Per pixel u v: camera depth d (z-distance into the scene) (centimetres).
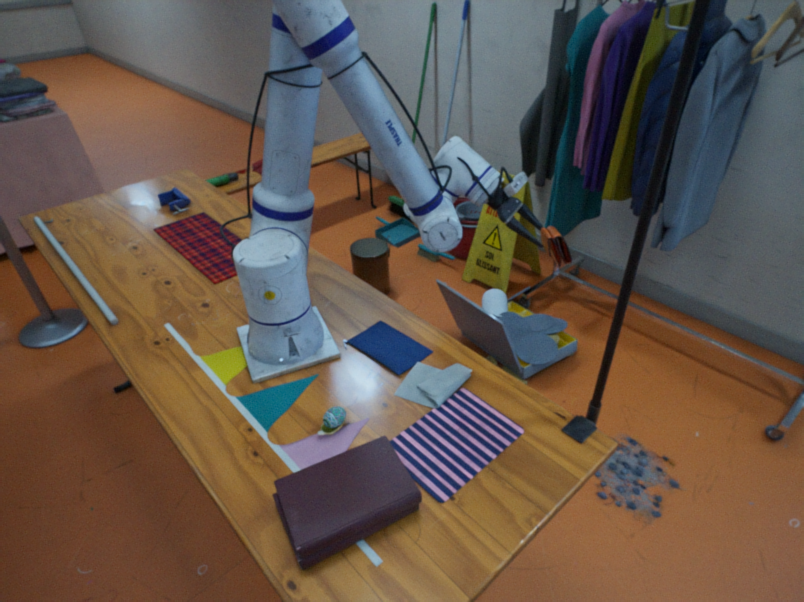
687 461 198.4
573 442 113.0
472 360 134.6
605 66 191.2
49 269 321.7
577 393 227.8
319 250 331.8
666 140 80.0
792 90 200.0
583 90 214.6
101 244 188.7
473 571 91.4
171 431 118.3
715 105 174.8
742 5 200.5
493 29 285.4
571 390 229.3
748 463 197.0
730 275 246.5
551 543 174.0
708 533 175.4
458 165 131.1
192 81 611.0
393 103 370.0
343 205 382.9
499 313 242.2
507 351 221.4
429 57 327.5
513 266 311.0
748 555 169.1
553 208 238.2
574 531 177.2
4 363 253.1
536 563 168.8
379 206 380.1
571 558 169.8
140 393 128.4
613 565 167.6
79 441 213.6
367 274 277.4
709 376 234.0
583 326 264.4
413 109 357.6
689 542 173.1
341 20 99.0
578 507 184.2
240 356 138.0
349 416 120.5
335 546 92.9
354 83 105.3
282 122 120.4
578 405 222.2
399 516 98.2
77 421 222.3
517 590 162.2
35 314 284.6
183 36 578.1
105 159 470.9
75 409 227.8
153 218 204.3
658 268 272.3
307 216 136.2
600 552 171.1
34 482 198.3
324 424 115.2
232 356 138.1
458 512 100.5
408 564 92.6
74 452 209.2
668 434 208.8
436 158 132.6
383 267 278.7
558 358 238.3
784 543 172.0
